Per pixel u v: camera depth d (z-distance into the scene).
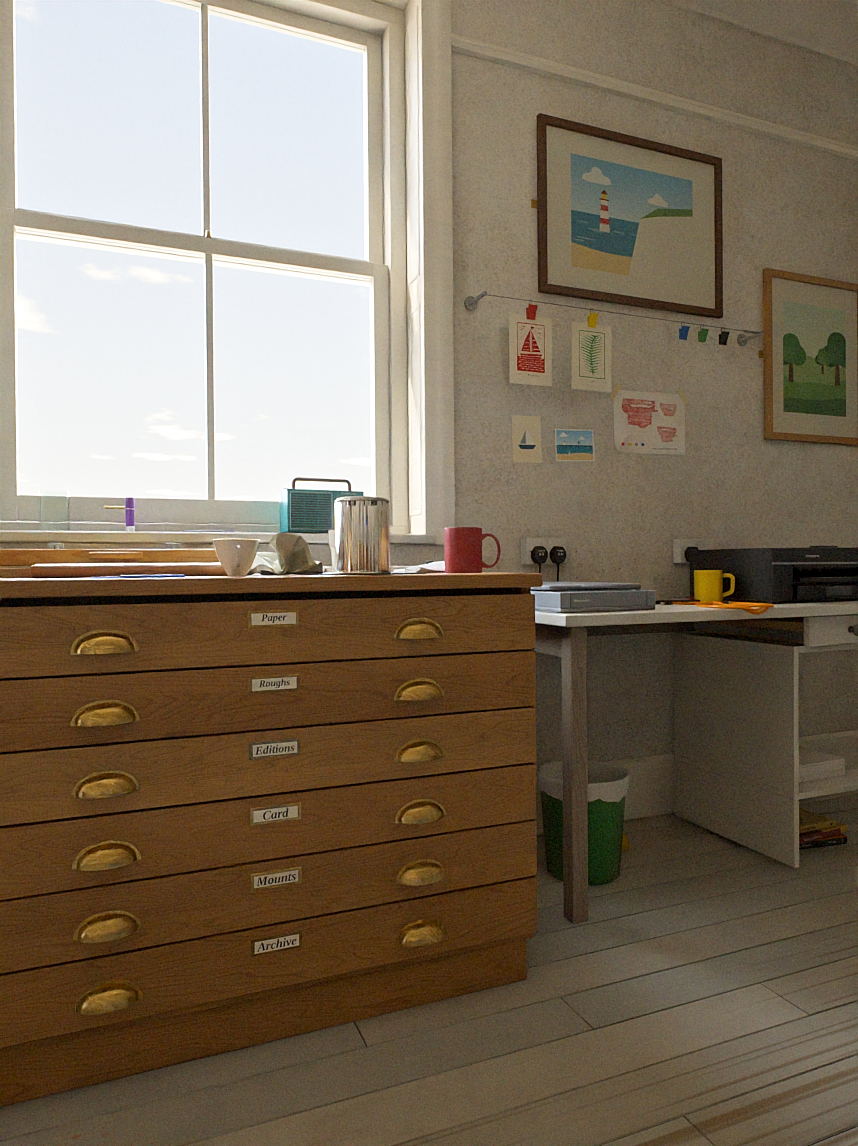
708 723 2.430
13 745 1.201
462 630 1.495
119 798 1.260
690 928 1.806
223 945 1.325
